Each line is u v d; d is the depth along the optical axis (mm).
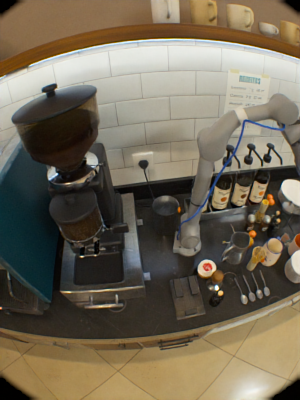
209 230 884
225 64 649
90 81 649
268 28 433
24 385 883
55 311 648
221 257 723
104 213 714
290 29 420
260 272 709
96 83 659
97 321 629
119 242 691
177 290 676
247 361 1066
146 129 816
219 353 1164
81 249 604
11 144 619
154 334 593
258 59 628
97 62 604
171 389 988
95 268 670
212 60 638
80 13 460
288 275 656
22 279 483
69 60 578
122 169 933
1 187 454
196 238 720
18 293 577
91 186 532
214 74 678
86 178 501
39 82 607
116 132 807
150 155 892
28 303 534
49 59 556
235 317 604
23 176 586
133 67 638
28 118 336
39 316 626
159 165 944
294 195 905
